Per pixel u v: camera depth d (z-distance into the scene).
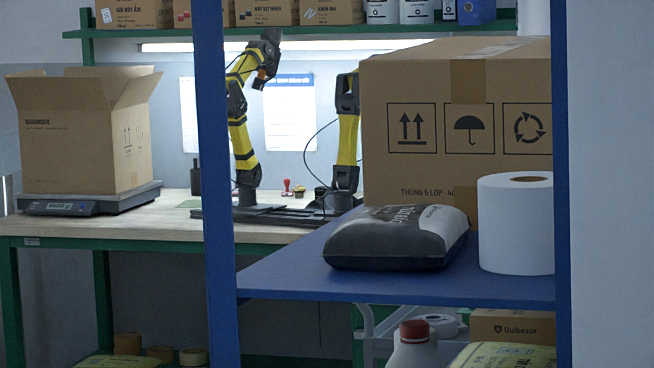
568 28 1.498
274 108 6.056
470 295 1.749
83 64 6.245
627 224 1.510
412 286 1.804
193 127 6.186
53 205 5.696
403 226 1.883
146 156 5.899
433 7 5.627
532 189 1.816
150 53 6.196
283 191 5.952
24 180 5.795
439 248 1.859
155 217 5.613
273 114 6.061
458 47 2.279
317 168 6.037
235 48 5.836
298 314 6.167
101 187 5.691
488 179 1.886
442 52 2.203
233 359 1.847
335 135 5.990
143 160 5.876
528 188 1.816
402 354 2.157
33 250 6.528
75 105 5.660
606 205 1.514
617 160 1.503
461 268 1.888
